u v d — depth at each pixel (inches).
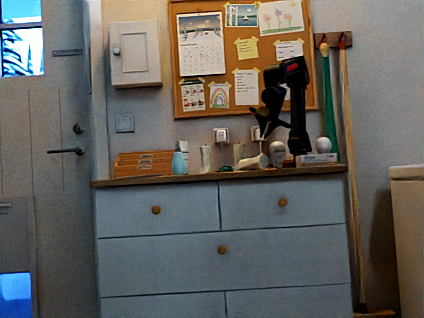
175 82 78.20
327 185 61.63
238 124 78.30
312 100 77.69
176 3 79.04
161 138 78.53
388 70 78.06
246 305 61.19
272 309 61.08
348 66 78.26
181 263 61.66
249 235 61.60
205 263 61.58
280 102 62.07
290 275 61.22
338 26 78.61
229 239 61.64
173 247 61.79
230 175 61.24
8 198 83.19
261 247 61.49
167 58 79.13
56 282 82.29
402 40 78.22
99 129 78.36
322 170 60.95
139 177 61.68
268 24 78.44
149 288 61.62
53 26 84.41
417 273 65.25
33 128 83.65
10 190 83.25
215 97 78.11
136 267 61.79
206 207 61.91
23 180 83.27
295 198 61.66
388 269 76.57
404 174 67.58
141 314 61.50
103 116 78.44
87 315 81.89
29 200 82.13
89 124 82.34
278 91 59.57
